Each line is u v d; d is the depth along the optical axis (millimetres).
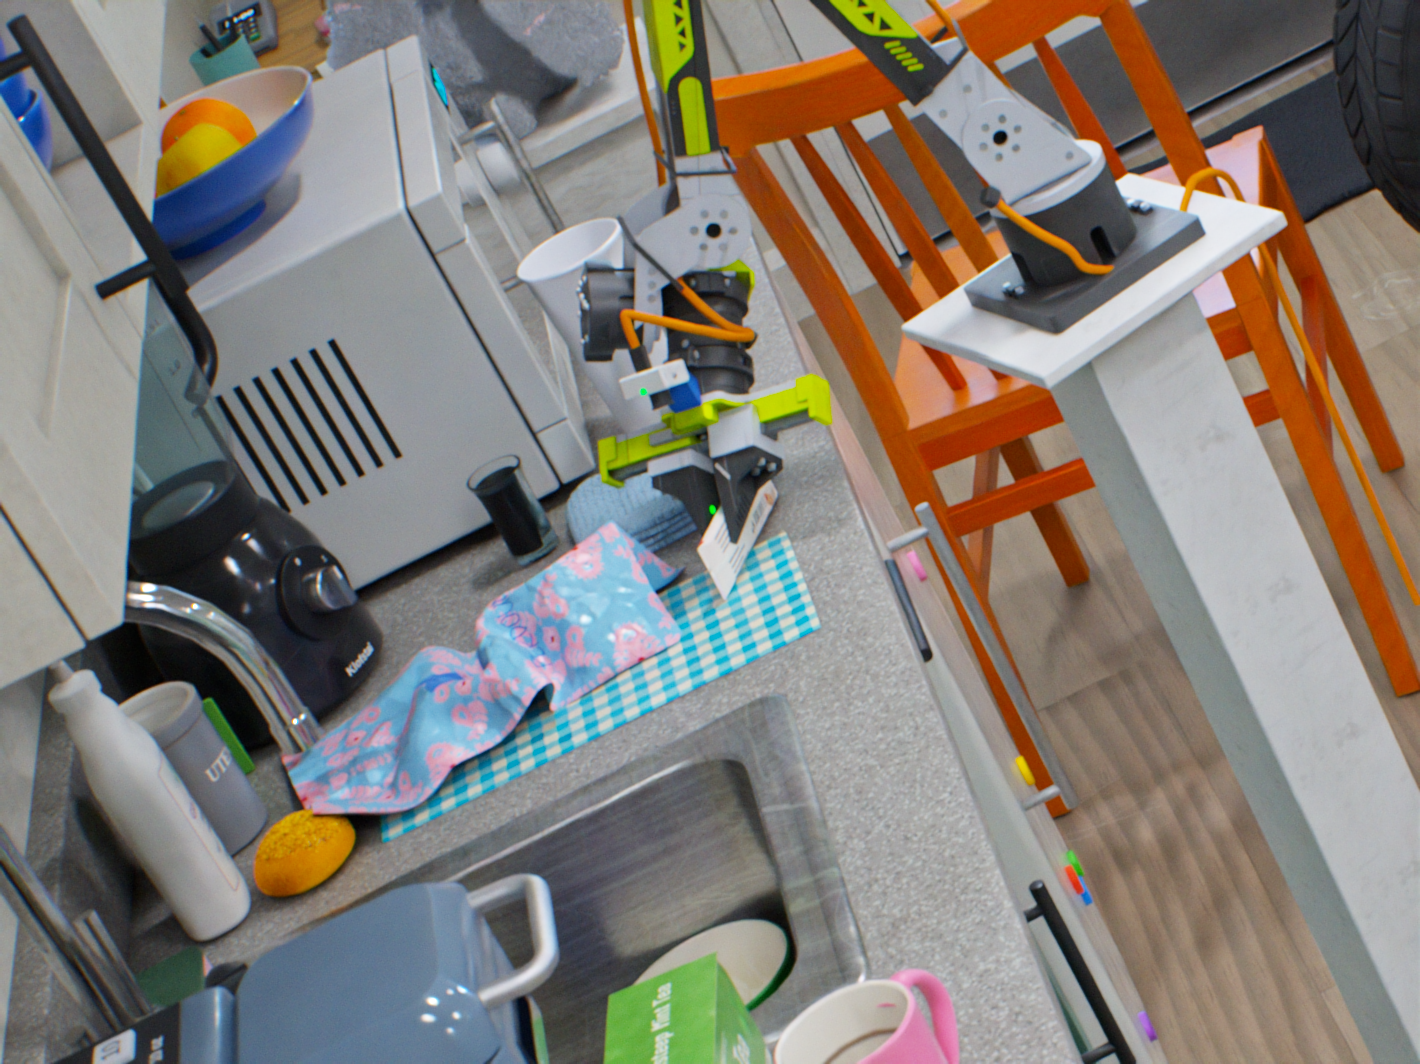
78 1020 2412
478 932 1751
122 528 1821
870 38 2657
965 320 2821
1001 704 4079
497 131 3131
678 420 2690
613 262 2918
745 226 2686
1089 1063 2696
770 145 5567
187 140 2877
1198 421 2828
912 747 2375
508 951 2510
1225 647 2892
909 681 2452
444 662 2722
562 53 3337
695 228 2677
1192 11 5619
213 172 2830
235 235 2931
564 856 2493
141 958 2582
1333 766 2972
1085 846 4050
